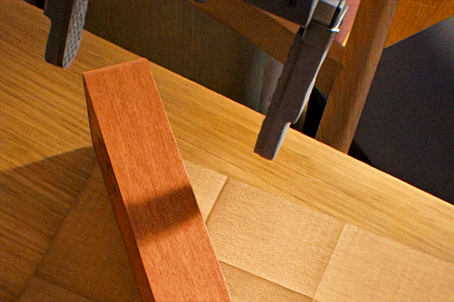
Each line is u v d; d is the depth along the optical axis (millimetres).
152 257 490
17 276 569
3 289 566
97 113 528
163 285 483
